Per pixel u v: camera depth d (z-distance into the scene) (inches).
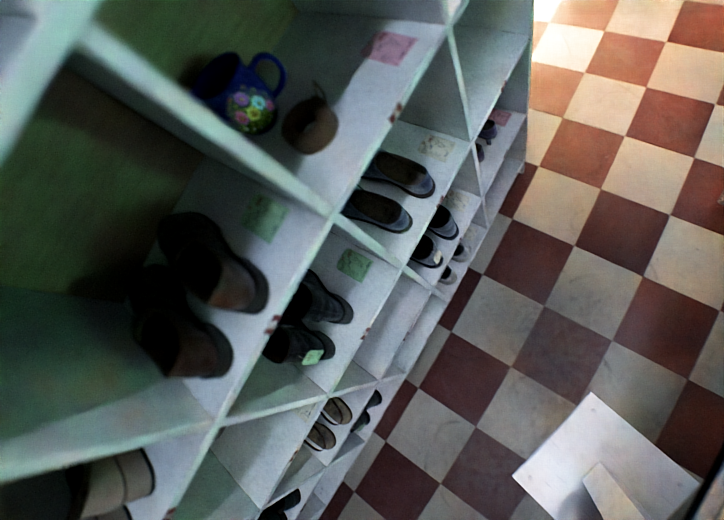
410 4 18.70
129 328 21.22
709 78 51.10
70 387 13.79
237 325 18.82
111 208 20.42
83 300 20.81
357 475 57.10
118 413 14.17
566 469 45.24
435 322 54.72
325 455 42.02
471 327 56.77
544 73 63.42
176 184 23.54
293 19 24.88
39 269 18.24
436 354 57.81
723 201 44.62
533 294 54.26
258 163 12.94
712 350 42.39
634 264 49.29
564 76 61.64
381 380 43.27
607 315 49.07
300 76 22.48
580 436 45.74
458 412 53.84
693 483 38.92
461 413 53.62
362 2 20.56
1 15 9.21
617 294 49.24
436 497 51.36
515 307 54.85
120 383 16.03
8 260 16.74
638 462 42.04
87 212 19.29
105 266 21.62
